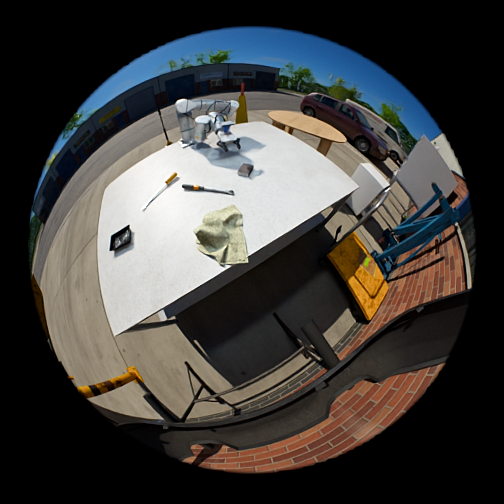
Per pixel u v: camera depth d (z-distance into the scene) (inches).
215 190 26.16
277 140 37.76
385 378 9.75
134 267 19.84
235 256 21.43
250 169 28.45
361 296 38.41
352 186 31.52
